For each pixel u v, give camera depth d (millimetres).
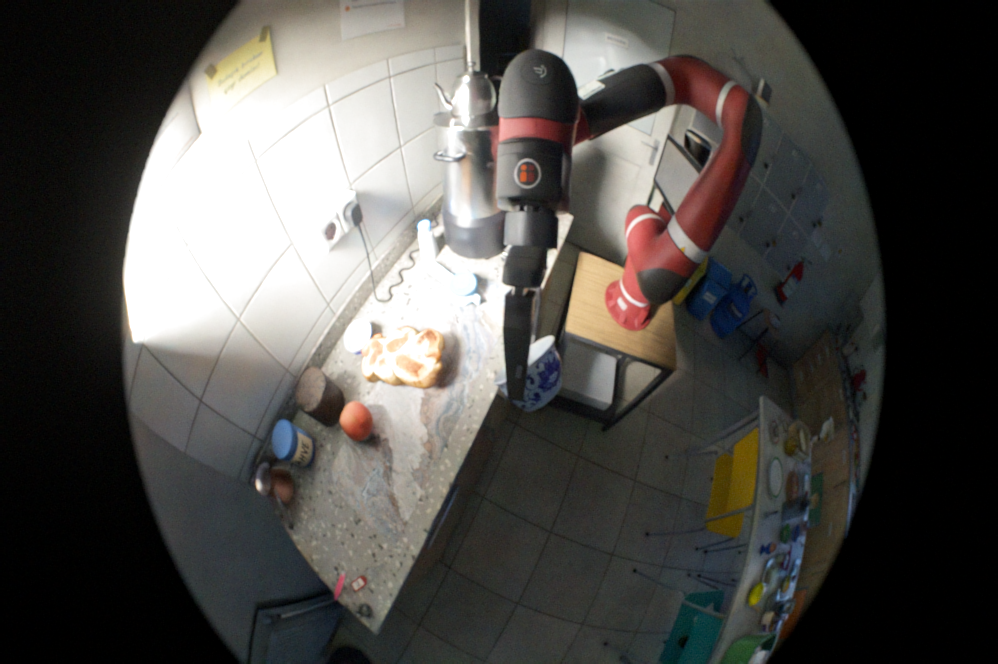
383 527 405
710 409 1410
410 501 441
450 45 528
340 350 608
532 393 261
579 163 1626
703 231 341
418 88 526
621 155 1408
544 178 187
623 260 2009
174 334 119
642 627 726
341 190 470
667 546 987
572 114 196
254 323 338
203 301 191
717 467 815
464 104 456
